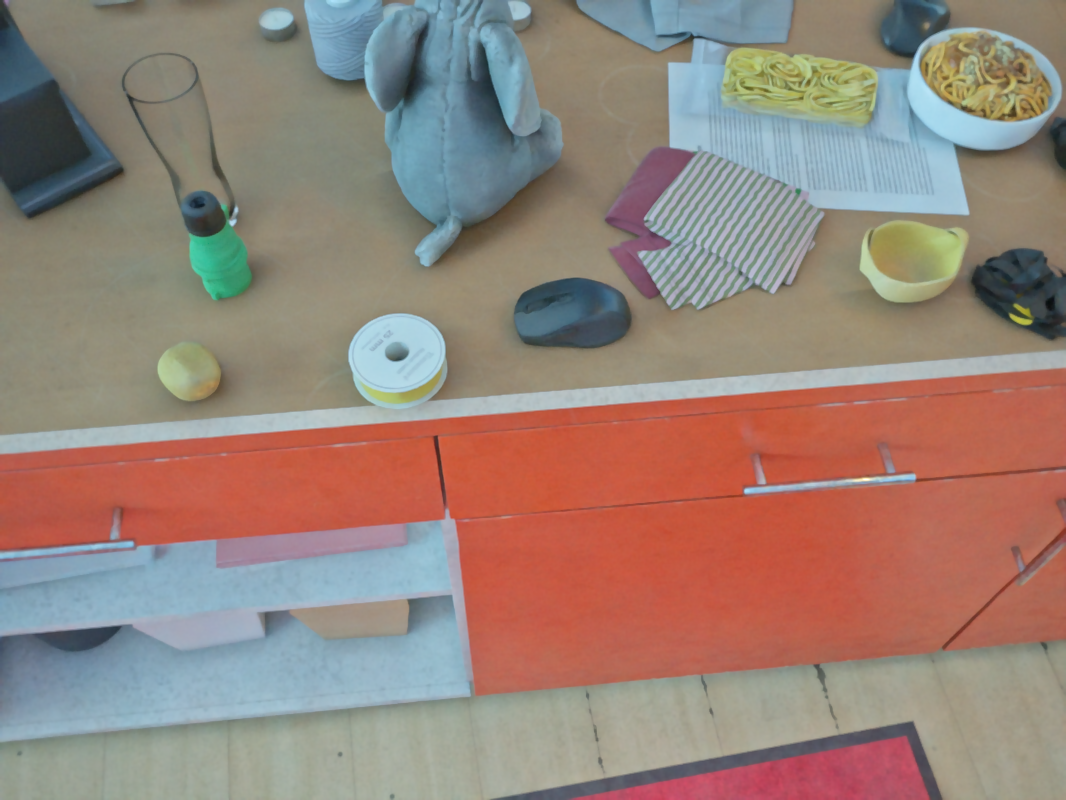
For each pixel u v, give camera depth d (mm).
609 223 1008
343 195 1029
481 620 1309
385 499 1005
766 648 1522
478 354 924
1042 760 1607
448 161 927
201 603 1278
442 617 1632
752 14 1176
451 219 963
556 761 1603
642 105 1102
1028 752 1613
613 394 901
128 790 1577
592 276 974
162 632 1488
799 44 1158
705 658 1533
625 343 931
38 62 960
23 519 967
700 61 1125
